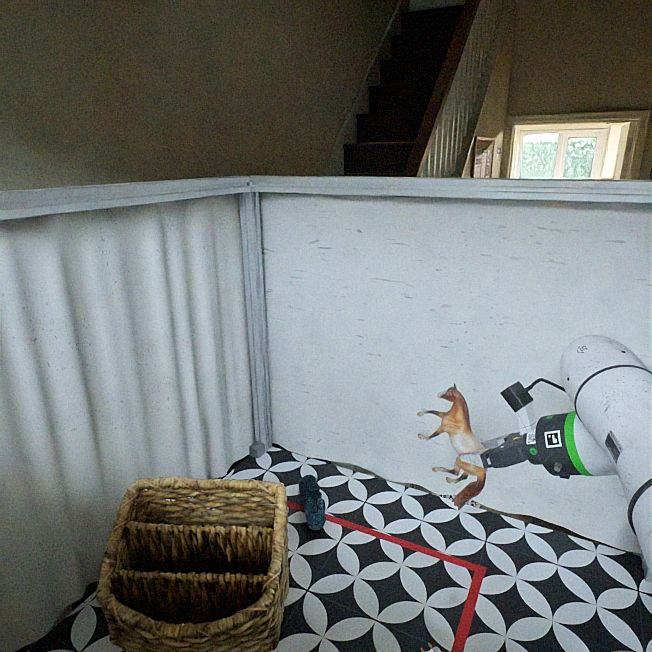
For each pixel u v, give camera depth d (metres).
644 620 1.018
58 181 1.599
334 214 1.299
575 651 0.956
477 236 1.151
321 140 3.137
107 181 1.765
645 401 0.557
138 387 1.147
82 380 1.001
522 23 3.814
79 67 1.609
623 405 0.565
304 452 1.582
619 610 1.041
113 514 1.152
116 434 1.119
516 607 1.050
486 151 3.399
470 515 1.318
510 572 1.138
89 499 1.062
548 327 1.142
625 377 0.596
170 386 1.239
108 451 1.109
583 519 1.231
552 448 0.779
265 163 2.622
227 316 1.413
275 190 1.293
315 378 1.482
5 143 1.438
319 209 1.314
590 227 1.040
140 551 1.029
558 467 0.771
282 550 0.967
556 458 0.776
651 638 0.980
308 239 1.351
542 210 1.068
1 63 1.398
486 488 1.335
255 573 1.030
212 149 2.236
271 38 2.515
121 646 0.950
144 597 0.967
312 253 1.360
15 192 0.785
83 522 1.070
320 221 1.323
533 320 1.148
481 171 3.337
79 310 0.987
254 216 1.363
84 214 0.966
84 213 0.965
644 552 0.446
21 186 1.496
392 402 1.382
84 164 1.674
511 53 3.834
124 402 1.116
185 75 2.027
